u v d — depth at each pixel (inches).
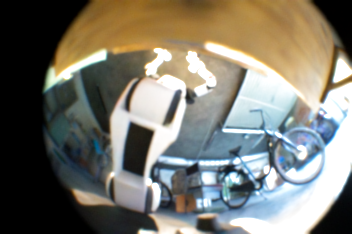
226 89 82.22
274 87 72.40
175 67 66.27
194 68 33.54
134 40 2.37
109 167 69.72
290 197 10.88
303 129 23.77
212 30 2.60
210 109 95.47
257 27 2.29
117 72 57.72
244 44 2.94
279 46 2.69
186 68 67.81
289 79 3.90
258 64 3.55
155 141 7.71
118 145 5.85
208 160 171.41
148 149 8.54
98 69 47.34
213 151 152.48
